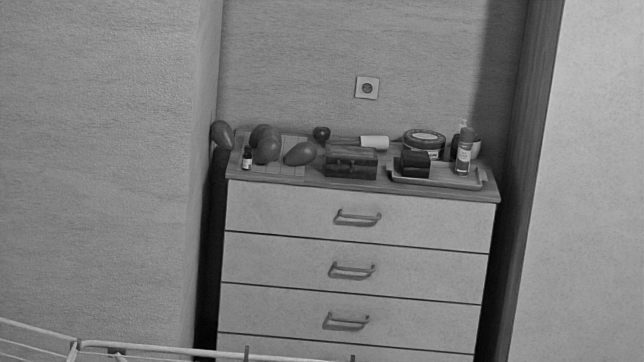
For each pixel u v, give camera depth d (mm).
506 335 4001
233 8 4203
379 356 4124
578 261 3835
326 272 4026
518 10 4188
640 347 3929
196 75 3455
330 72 4271
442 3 4184
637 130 3690
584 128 3691
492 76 4266
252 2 4195
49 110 3422
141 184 3490
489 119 4318
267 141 3937
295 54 4252
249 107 4318
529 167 3866
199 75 3548
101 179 3488
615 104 3665
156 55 3365
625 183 3747
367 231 3975
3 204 3518
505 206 4248
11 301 3619
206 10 3583
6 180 3494
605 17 3578
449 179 4021
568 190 3757
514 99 4264
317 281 4037
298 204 3949
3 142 3456
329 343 4111
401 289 4041
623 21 3581
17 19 3338
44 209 3521
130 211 3518
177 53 3362
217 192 4426
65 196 3507
